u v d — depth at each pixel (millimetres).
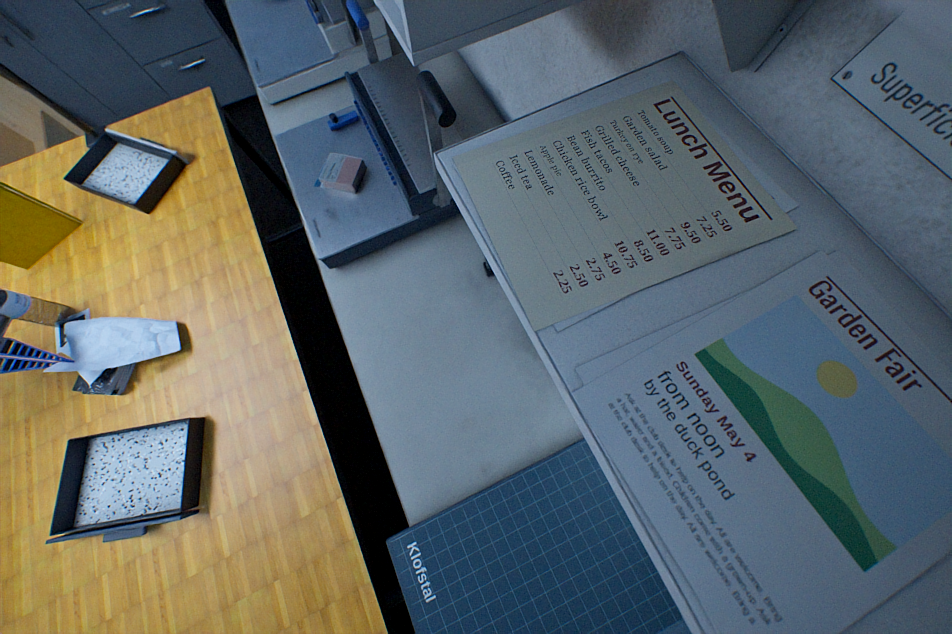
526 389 675
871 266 296
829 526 236
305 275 1800
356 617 569
